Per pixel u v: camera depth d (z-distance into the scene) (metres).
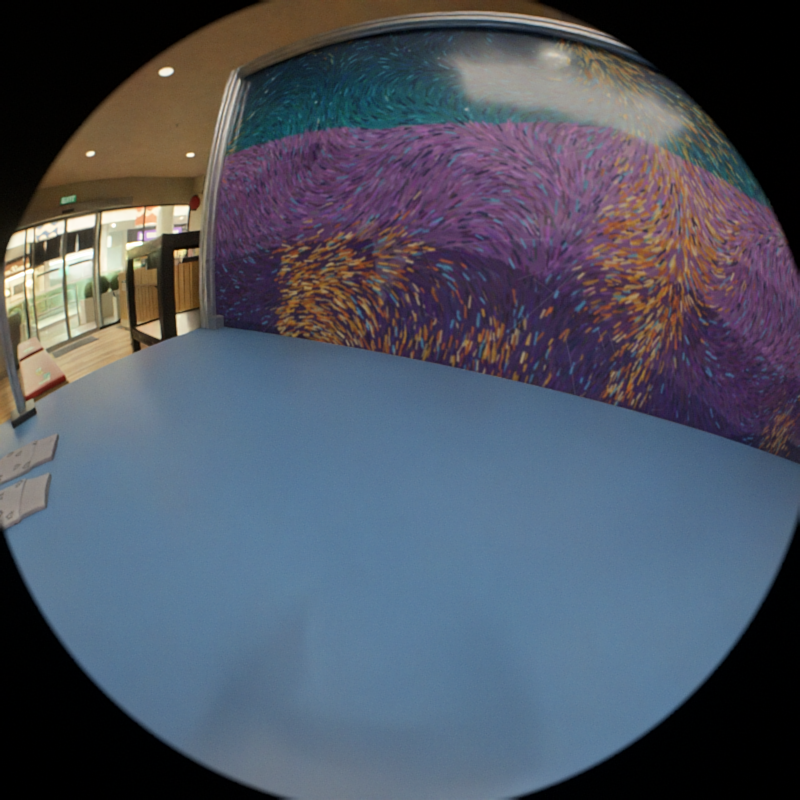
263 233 0.527
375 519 0.212
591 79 0.220
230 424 0.299
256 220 0.521
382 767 0.059
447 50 0.274
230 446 0.266
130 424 0.266
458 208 0.407
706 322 0.315
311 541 0.187
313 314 0.558
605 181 0.307
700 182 0.223
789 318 0.200
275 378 0.411
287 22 0.760
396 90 0.341
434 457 0.285
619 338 0.393
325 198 0.464
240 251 0.560
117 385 0.344
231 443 0.270
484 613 0.146
